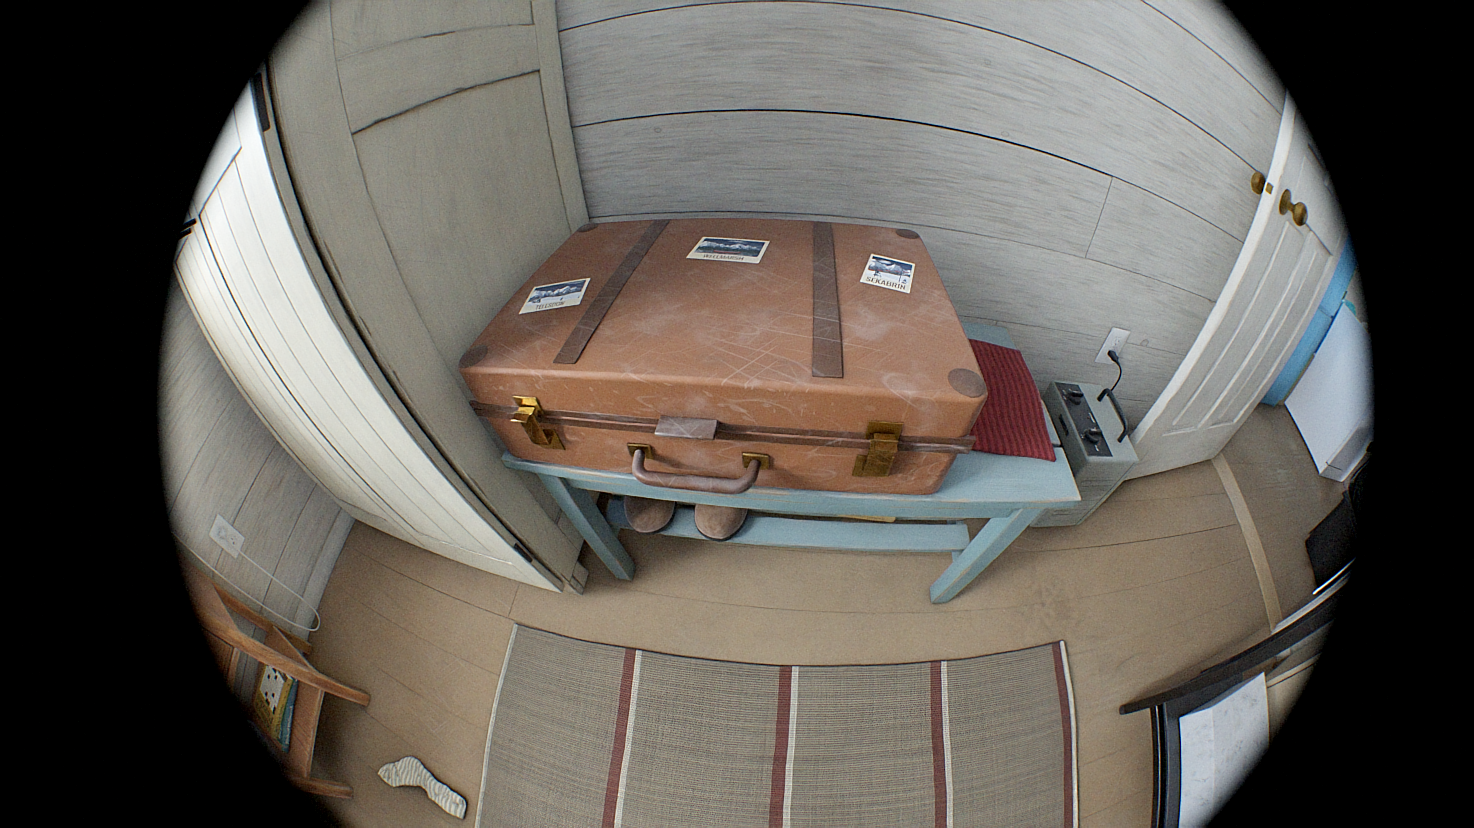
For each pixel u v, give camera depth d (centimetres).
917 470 44.0
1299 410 105.0
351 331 27.7
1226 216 49.7
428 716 55.5
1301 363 92.2
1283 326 52.0
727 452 44.5
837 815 50.7
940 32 45.5
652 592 83.9
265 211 15.3
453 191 38.6
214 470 35.1
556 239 65.7
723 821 50.2
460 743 53.4
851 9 45.2
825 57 52.1
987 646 72.8
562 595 81.8
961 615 78.5
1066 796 44.0
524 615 77.4
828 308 44.9
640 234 60.4
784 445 42.7
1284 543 67.5
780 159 66.4
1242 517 80.7
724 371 38.2
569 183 65.3
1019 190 63.2
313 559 67.7
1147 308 74.1
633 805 51.1
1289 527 70.9
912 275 50.9
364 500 63.7
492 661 68.6
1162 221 58.0
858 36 48.6
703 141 64.8
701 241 57.4
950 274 79.1
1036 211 65.4
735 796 53.9
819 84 55.7
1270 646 22.2
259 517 49.6
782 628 78.9
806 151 64.9
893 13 44.6
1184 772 28.7
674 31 49.8
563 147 60.4
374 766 40.8
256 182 12.9
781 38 50.3
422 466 42.5
